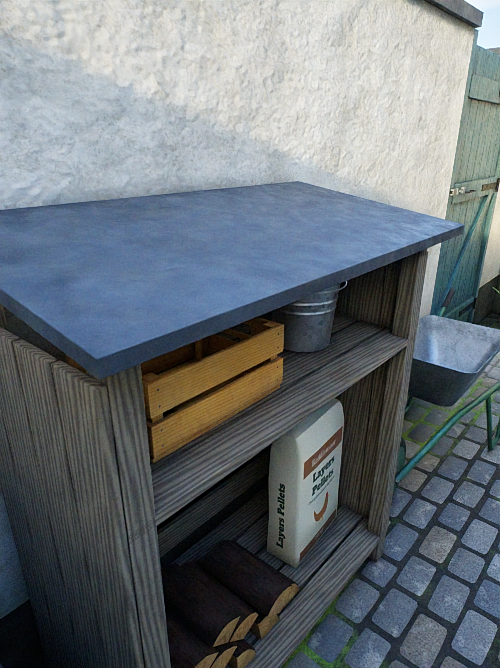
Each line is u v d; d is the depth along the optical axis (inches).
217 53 45.76
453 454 88.33
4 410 32.26
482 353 86.14
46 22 33.60
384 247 37.26
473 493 78.24
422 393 77.26
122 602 28.05
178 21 41.63
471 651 53.93
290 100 55.60
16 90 33.24
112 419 23.29
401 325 52.23
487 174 123.00
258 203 45.86
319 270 30.57
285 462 53.86
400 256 38.08
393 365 54.37
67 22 34.67
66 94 35.92
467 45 90.37
